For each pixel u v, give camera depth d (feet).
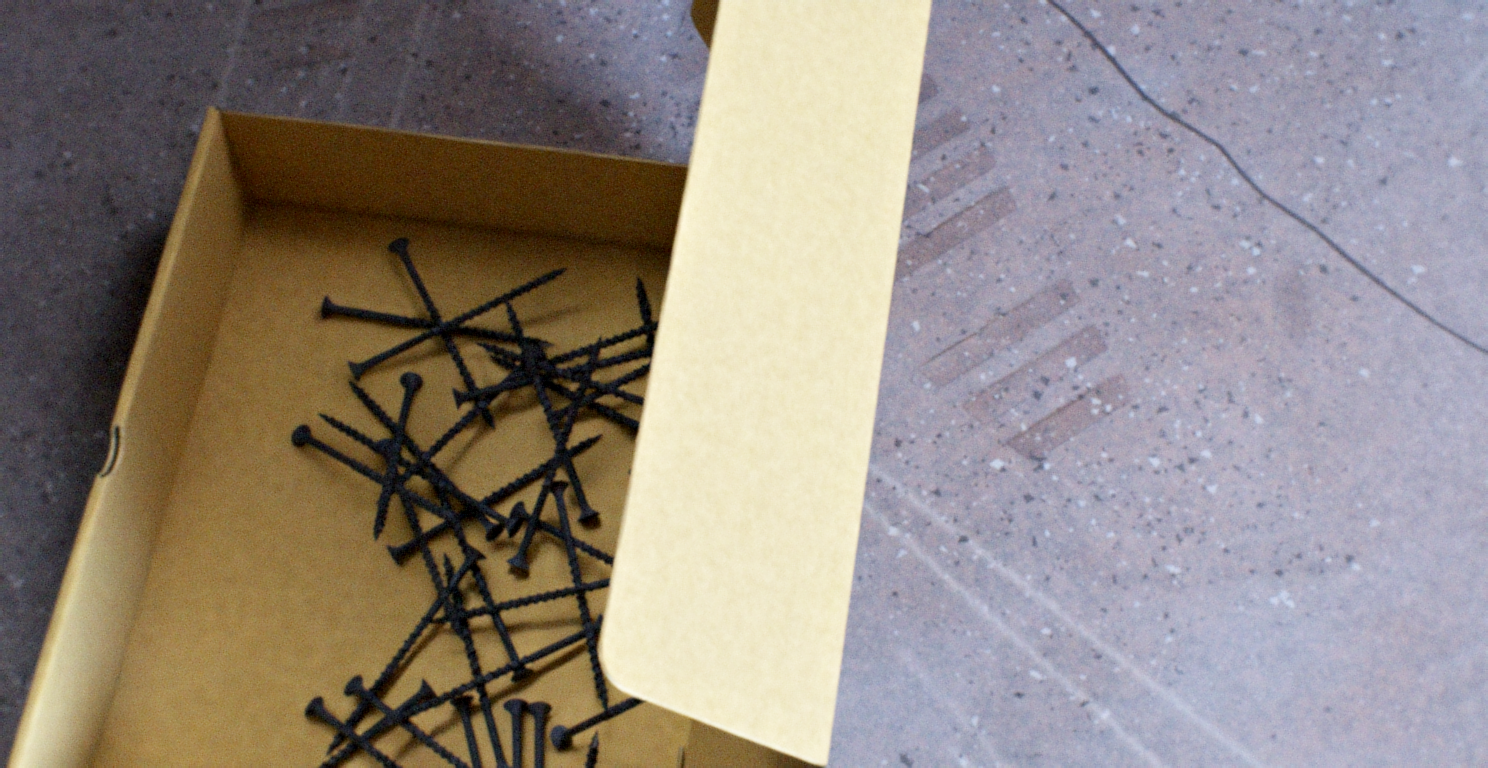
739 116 2.001
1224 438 3.088
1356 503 3.043
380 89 3.361
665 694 1.776
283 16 3.422
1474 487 3.053
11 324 3.190
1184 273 3.205
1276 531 3.026
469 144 3.045
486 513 2.988
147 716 2.917
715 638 1.823
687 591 1.819
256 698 2.925
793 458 1.927
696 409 1.877
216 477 3.068
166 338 2.961
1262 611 2.974
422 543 2.976
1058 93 3.346
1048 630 2.965
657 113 3.337
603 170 3.056
